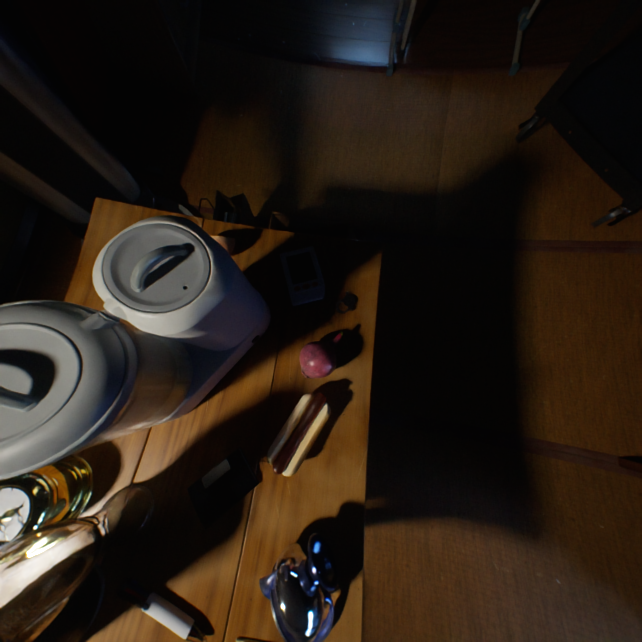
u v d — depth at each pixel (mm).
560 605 1097
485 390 1227
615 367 1256
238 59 1551
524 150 1463
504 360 1255
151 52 1378
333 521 492
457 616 1080
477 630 1076
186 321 316
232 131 1479
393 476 1152
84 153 1015
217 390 533
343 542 486
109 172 1092
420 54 1566
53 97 931
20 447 281
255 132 1481
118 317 317
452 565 1104
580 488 1165
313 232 1233
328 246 598
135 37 1346
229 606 473
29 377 293
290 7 1606
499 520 1135
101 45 1312
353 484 502
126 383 307
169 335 326
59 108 938
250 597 473
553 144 1466
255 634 466
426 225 1389
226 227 604
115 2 1266
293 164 1451
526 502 1149
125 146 1443
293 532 488
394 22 1536
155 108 1486
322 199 1414
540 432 1198
